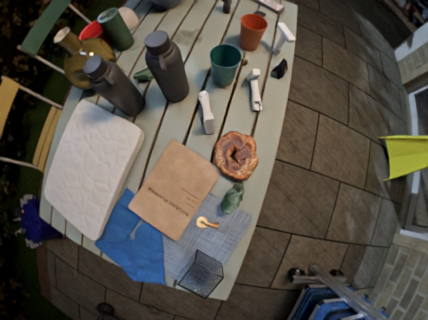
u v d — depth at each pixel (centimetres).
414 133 117.1
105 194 40.7
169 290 109.9
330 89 122.8
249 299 109.5
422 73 88.5
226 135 42.1
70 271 109.1
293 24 49.2
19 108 102.8
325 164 117.7
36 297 103.3
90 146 41.6
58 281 107.4
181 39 48.0
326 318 62.6
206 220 43.2
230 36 48.2
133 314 107.0
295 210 115.0
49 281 106.8
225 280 42.6
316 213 114.8
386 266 105.9
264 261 112.3
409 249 86.1
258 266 111.9
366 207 115.2
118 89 32.0
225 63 43.9
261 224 114.3
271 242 113.4
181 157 44.6
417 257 72.6
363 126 120.6
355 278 109.6
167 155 44.6
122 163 41.4
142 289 109.6
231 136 41.9
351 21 132.4
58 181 40.8
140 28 48.6
